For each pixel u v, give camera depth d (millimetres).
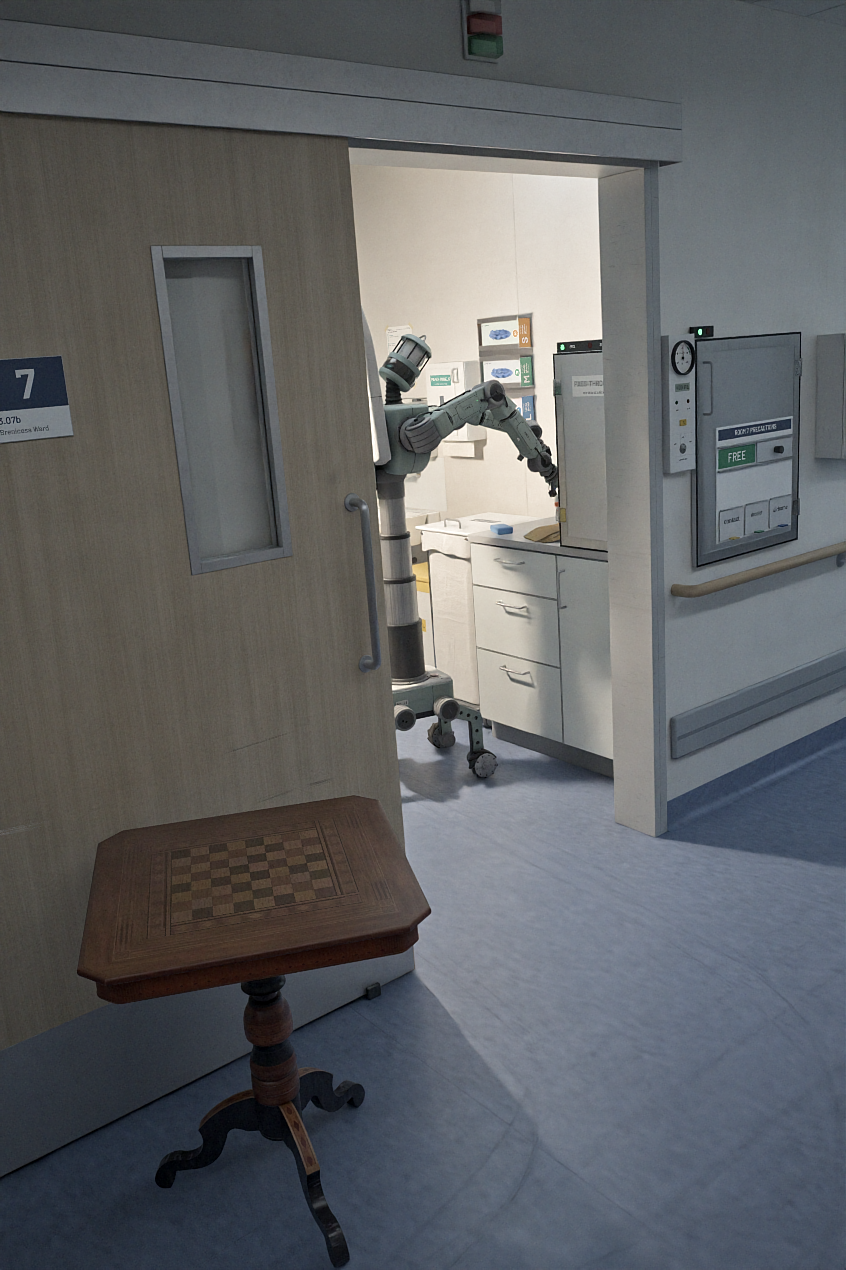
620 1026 2612
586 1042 2562
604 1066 2472
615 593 3491
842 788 3854
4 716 2097
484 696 4509
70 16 2040
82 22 2055
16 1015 2209
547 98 2682
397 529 3996
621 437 3331
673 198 3171
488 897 3275
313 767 2582
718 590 3463
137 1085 2414
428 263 5064
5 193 1946
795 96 3456
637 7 2959
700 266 3294
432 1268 1958
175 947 1780
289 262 2328
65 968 2261
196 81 2114
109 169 2056
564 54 2821
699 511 3442
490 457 5013
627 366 3253
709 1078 2405
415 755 4478
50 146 1982
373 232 5338
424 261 5084
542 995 2761
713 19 3158
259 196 2259
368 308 5502
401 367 3857
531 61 2756
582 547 3857
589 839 3607
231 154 2206
